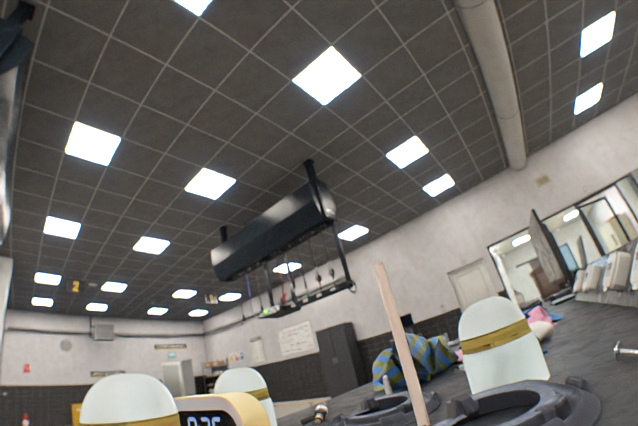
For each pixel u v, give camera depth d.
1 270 4.472
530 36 2.937
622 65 3.487
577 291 0.817
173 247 5.975
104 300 8.072
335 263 8.778
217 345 11.836
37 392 6.793
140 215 4.681
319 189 4.075
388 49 2.952
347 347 7.318
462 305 6.207
